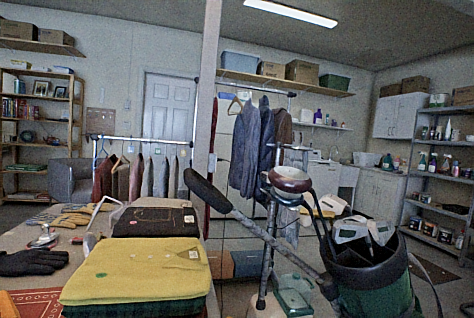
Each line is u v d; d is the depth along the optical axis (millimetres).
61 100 2997
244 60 3406
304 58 4025
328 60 4137
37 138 3127
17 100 2739
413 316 614
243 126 1838
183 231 754
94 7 2909
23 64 2753
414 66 3617
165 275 484
